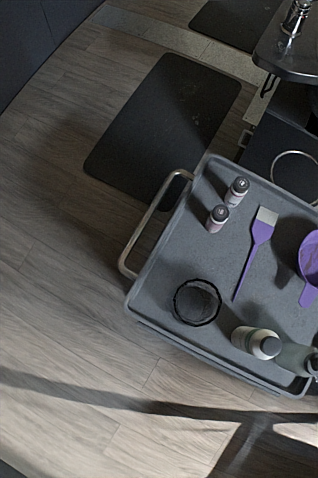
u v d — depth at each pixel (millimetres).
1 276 1492
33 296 1471
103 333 1433
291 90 993
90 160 1617
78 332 1434
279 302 648
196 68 1750
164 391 1372
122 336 1430
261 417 1336
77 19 1691
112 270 1498
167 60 1765
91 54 1790
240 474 1269
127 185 1585
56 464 1284
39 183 1599
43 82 1747
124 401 1362
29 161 1628
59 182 1599
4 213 1565
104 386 1378
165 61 1763
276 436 1311
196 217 690
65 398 1363
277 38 686
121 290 1477
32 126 1677
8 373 1386
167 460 1294
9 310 1455
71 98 1715
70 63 1776
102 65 1767
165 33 1823
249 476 1265
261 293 653
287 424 1323
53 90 1731
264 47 677
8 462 1278
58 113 1693
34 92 1731
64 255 1515
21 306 1460
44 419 1338
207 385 1377
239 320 641
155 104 1691
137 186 1583
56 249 1522
